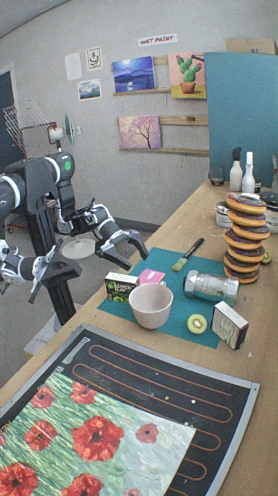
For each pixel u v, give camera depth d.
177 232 0.988
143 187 2.679
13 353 1.667
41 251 0.912
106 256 0.784
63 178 0.901
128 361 0.538
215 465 0.325
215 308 0.553
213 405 0.426
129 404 0.451
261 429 0.368
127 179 2.727
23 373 0.529
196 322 0.577
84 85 2.369
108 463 0.338
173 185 2.496
